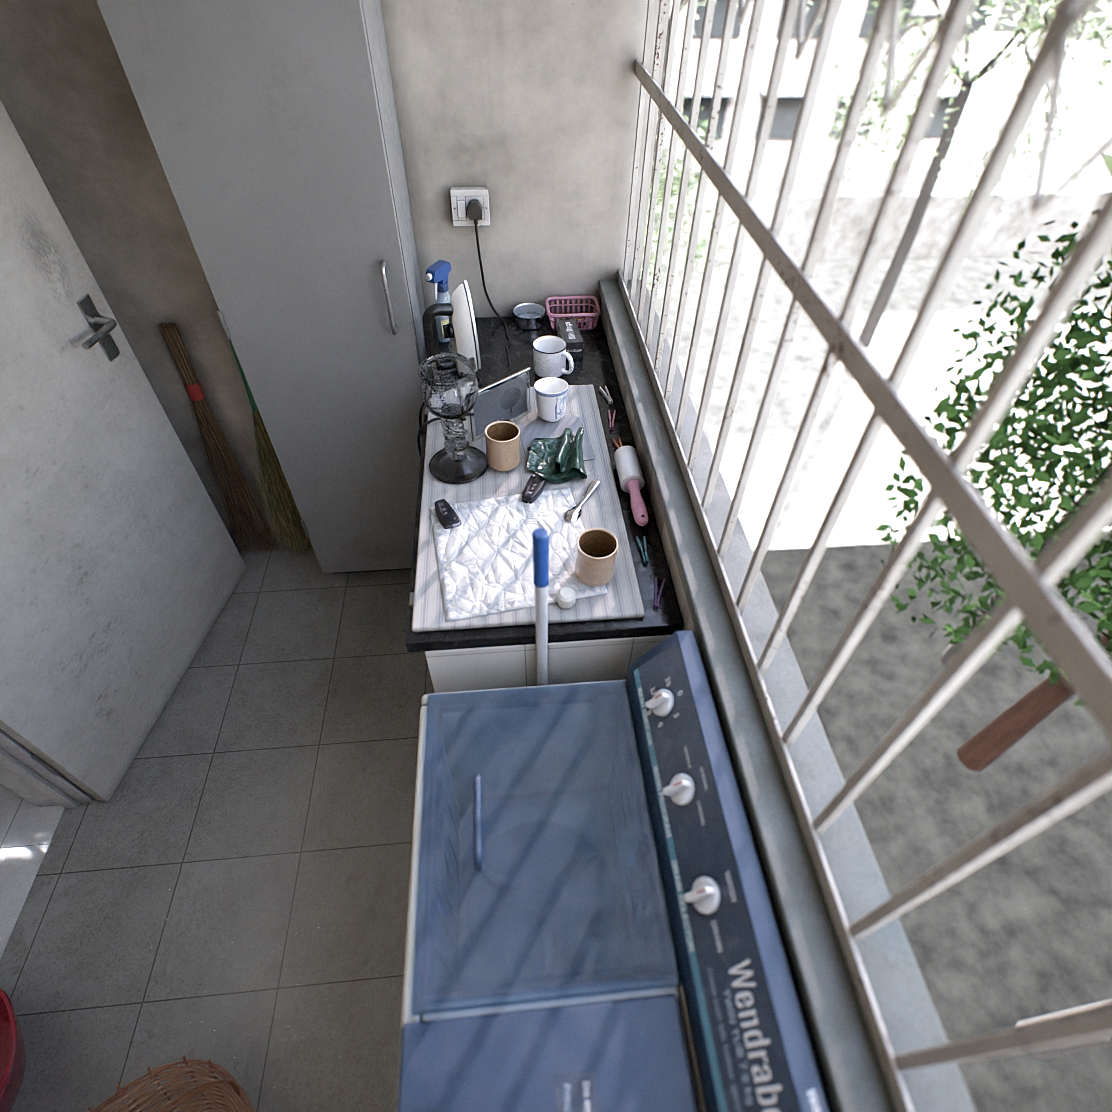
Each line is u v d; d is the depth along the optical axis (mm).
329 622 2178
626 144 1598
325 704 1970
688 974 806
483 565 1224
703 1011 764
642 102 1480
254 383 1665
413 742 1892
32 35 1347
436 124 1530
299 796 1779
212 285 1472
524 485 1381
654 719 1004
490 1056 762
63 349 1470
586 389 1631
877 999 696
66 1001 1457
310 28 1154
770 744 893
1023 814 456
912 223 13965
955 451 504
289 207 1366
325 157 1304
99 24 1344
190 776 1812
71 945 1531
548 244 1760
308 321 1555
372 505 2015
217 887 1621
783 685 957
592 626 1148
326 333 1582
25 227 1349
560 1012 792
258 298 1503
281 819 1736
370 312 1553
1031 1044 461
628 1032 780
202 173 1305
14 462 1377
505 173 1621
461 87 1481
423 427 1518
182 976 1493
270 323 1550
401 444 1852
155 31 1138
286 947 1535
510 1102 734
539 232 1735
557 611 1155
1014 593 446
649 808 979
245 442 2149
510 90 1494
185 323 1831
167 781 1801
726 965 762
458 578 1201
